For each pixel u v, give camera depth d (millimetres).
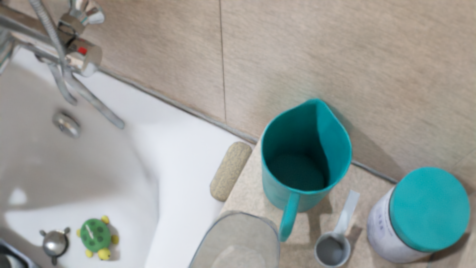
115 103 760
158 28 567
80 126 848
